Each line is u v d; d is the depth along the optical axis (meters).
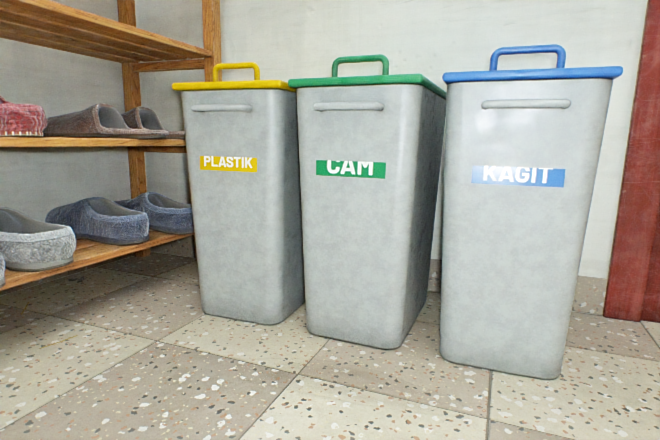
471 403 0.545
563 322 0.577
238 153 0.705
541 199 0.551
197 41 1.070
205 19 0.981
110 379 0.584
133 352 0.658
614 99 0.771
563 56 0.538
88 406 0.525
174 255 1.206
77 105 1.004
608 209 0.803
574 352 0.684
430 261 0.937
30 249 0.641
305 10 0.953
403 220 0.629
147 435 0.476
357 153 0.629
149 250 1.197
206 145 0.723
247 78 1.035
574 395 0.566
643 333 0.757
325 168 0.652
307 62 0.972
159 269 1.076
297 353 0.664
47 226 0.723
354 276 0.671
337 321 0.699
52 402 0.531
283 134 0.691
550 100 0.498
